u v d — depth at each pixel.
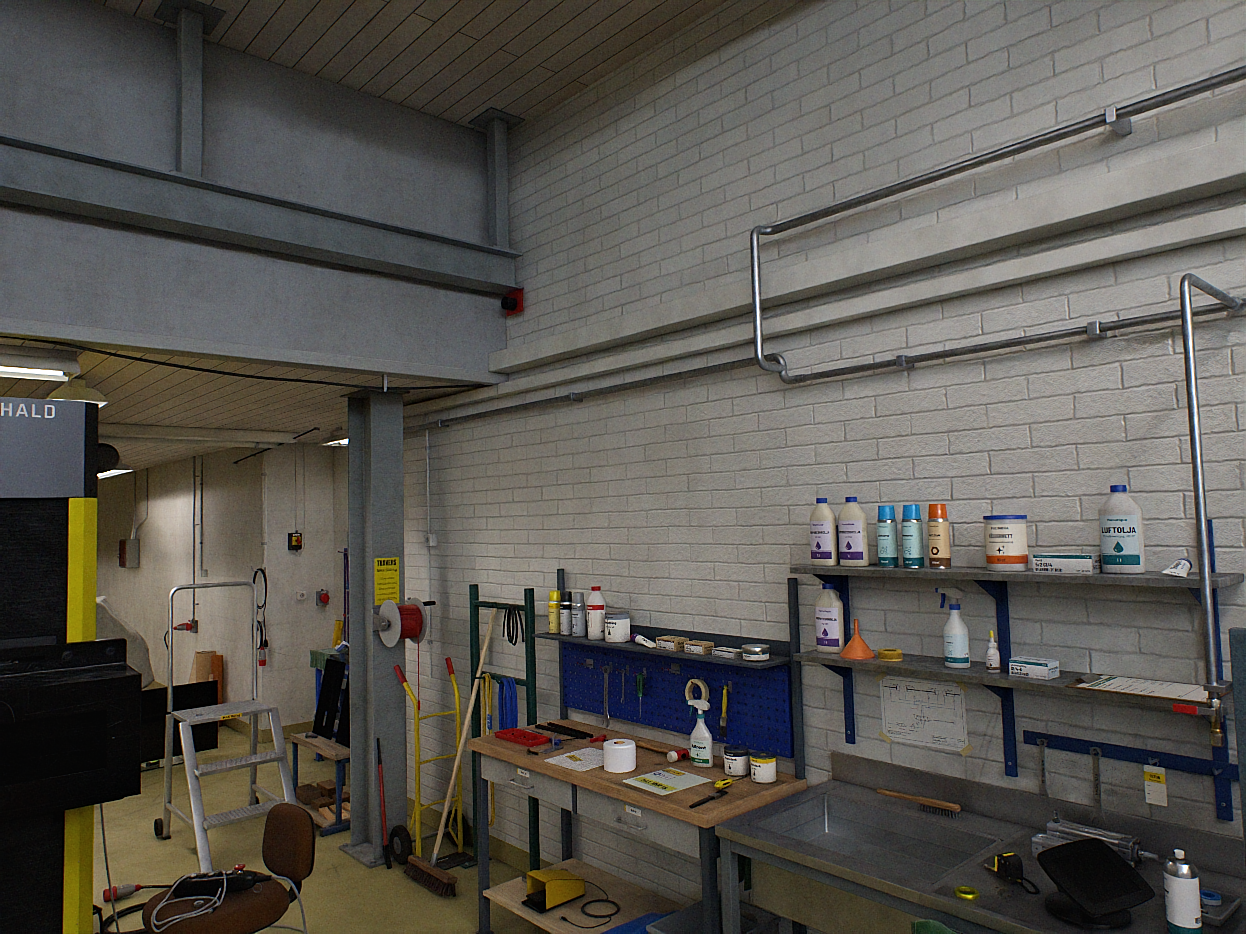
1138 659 2.380
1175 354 2.330
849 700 3.043
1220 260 2.258
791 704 3.214
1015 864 2.189
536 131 4.559
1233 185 2.198
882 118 3.015
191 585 5.249
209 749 6.970
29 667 2.799
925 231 2.744
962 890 2.153
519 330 4.634
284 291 3.905
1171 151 2.348
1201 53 2.300
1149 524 2.367
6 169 3.086
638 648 3.567
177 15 3.545
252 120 3.858
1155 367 2.365
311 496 7.777
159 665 9.794
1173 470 2.327
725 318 3.521
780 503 3.308
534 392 4.519
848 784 3.024
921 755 2.852
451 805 5.041
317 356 3.973
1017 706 2.622
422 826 5.205
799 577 3.234
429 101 4.349
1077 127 2.413
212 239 3.626
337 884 4.394
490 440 4.820
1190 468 2.298
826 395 3.163
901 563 2.922
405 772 4.814
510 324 4.699
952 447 2.796
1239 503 2.215
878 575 2.715
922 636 2.859
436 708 5.194
